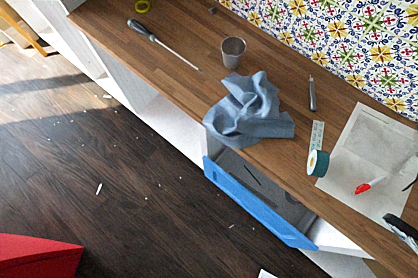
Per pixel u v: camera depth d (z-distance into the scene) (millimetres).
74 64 1944
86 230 1542
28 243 1294
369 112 779
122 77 1341
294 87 812
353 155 735
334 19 686
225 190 1461
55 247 1295
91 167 1672
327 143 748
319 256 1392
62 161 1688
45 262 1152
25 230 1548
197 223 1547
